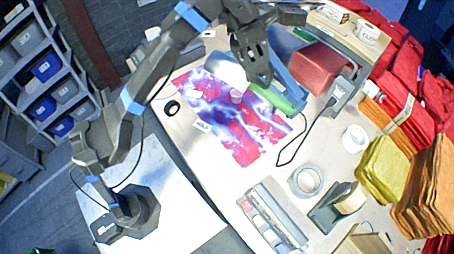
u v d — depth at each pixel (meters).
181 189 0.601
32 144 1.291
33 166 1.269
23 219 1.059
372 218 0.455
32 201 1.214
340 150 0.610
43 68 1.026
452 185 0.251
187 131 0.669
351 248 0.399
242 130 0.666
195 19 0.206
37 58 0.955
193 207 0.567
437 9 1.817
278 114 0.703
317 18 0.531
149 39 0.850
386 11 1.833
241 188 0.554
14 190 1.231
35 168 1.304
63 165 1.503
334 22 0.528
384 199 0.452
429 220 0.267
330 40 0.504
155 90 0.786
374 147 0.542
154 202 0.565
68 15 1.064
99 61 1.669
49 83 1.137
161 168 0.642
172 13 0.226
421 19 2.544
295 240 0.407
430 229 0.263
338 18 0.504
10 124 1.053
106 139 0.254
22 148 1.166
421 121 0.458
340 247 0.408
